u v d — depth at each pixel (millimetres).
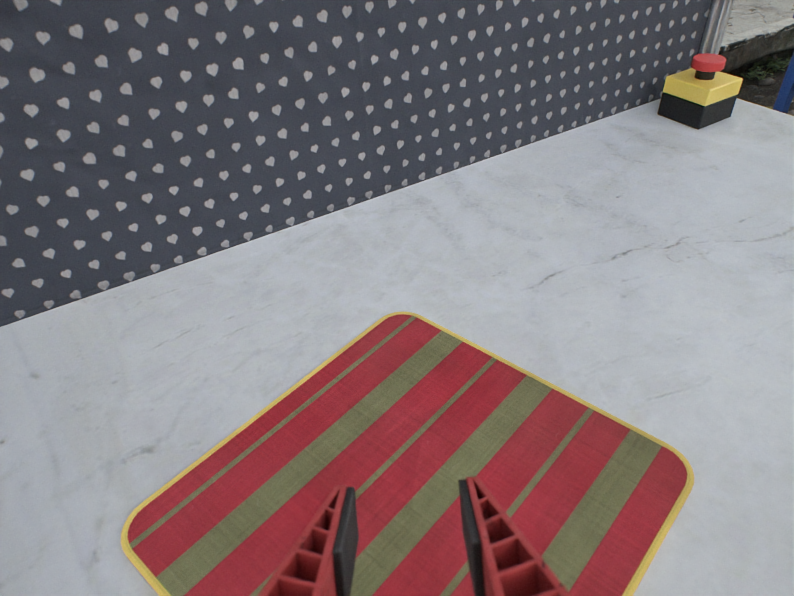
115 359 524
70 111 503
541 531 379
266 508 400
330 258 626
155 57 515
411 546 375
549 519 385
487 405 459
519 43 713
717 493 397
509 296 564
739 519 382
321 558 124
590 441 429
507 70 724
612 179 725
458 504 396
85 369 516
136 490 420
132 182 560
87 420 471
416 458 425
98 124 519
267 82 578
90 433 461
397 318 542
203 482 419
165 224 598
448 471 416
